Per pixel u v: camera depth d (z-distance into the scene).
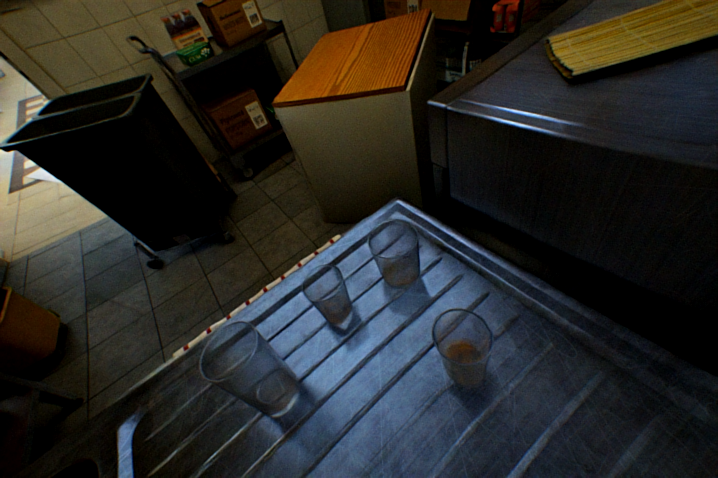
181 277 2.036
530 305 0.453
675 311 0.391
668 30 0.416
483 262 0.510
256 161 2.810
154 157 1.677
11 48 2.132
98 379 1.691
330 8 2.810
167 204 1.862
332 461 0.395
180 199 1.855
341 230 1.950
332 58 1.664
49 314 1.871
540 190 0.422
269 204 2.330
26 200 3.259
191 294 1.914
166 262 2.174
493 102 0.439
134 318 1.902
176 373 0.523
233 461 0.425
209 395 0.490
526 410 0.381
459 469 0.362
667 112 0.343
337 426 0.416
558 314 0.433
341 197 1.814
